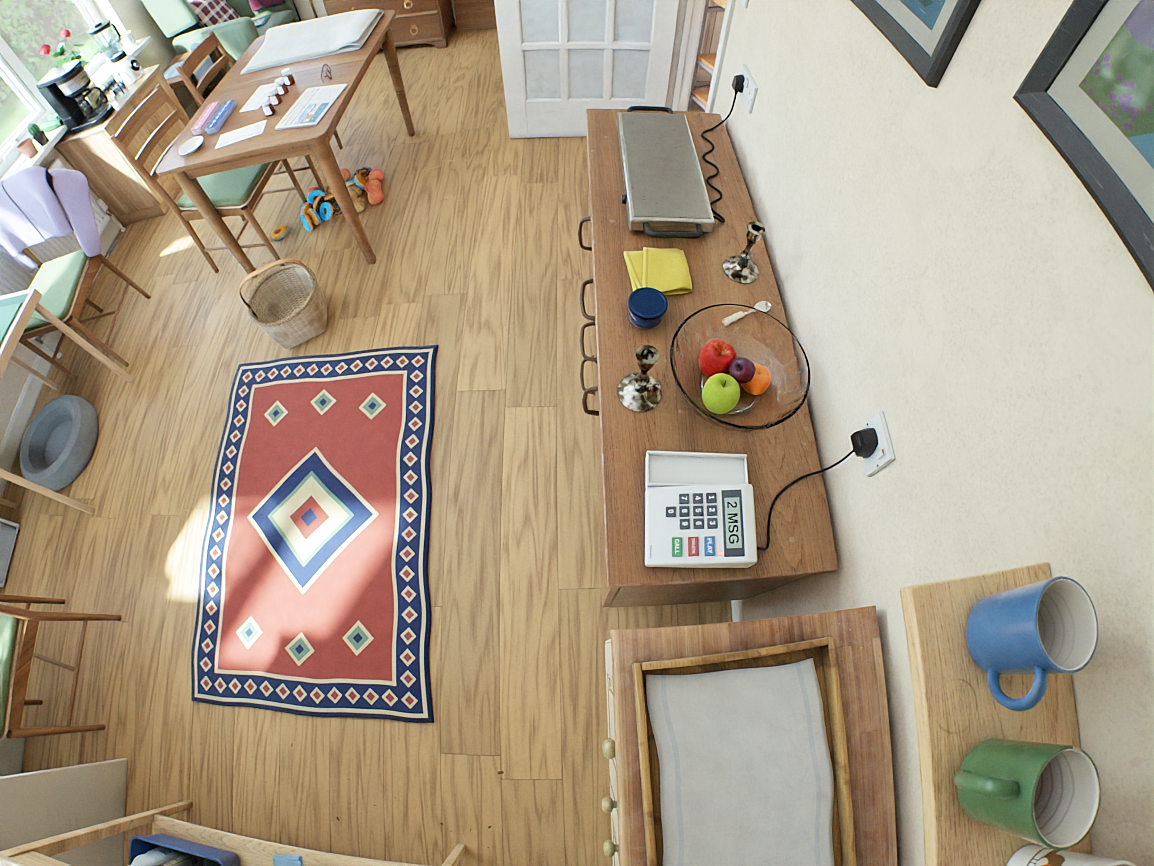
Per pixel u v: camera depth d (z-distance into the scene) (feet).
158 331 6.730
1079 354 1.259
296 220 7.668
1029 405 1.501
